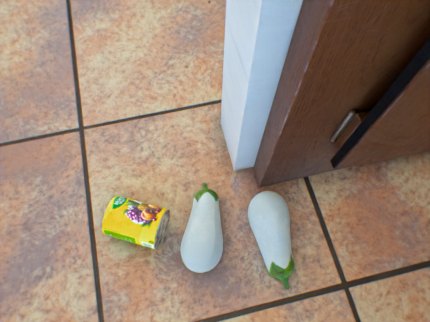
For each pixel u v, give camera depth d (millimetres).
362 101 426
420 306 585
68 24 817
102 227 569
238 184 666
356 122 442
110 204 570
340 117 455
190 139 702
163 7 841
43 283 592
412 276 603
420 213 648
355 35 303
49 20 820
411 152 536
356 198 657
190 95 743
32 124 711
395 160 689
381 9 280
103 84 752
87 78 757
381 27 302
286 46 365
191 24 821
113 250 615
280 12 318
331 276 602
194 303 582
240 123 512
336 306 583
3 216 636
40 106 728
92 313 575
